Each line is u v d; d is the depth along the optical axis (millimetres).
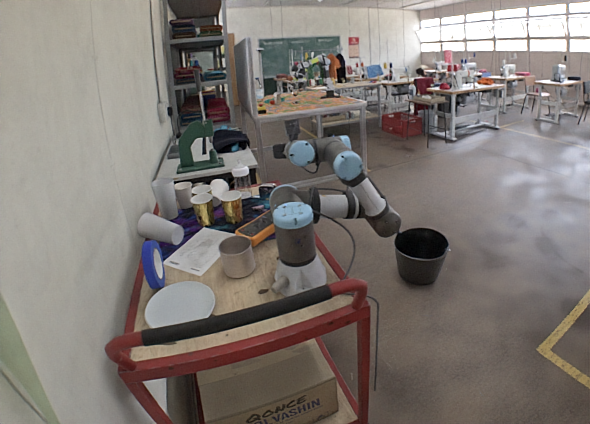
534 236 1802
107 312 481
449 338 1147
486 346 1058
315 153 736
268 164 3711
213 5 2672
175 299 579
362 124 2748
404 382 955
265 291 635
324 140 756
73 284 389
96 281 481
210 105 2739
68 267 391
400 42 11031
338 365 1069
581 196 2193
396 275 1647
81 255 452
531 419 663
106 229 611
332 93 3125
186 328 373
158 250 667
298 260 613
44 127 407
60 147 459
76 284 399
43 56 417
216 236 864
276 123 6058
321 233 2163
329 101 2882
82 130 575
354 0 8749
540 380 813
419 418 785
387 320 1311
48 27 435
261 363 736
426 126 4688
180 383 757
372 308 1403
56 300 321
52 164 418
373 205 697
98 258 524
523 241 1775
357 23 10161
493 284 1445
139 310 536
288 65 9358
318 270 641
